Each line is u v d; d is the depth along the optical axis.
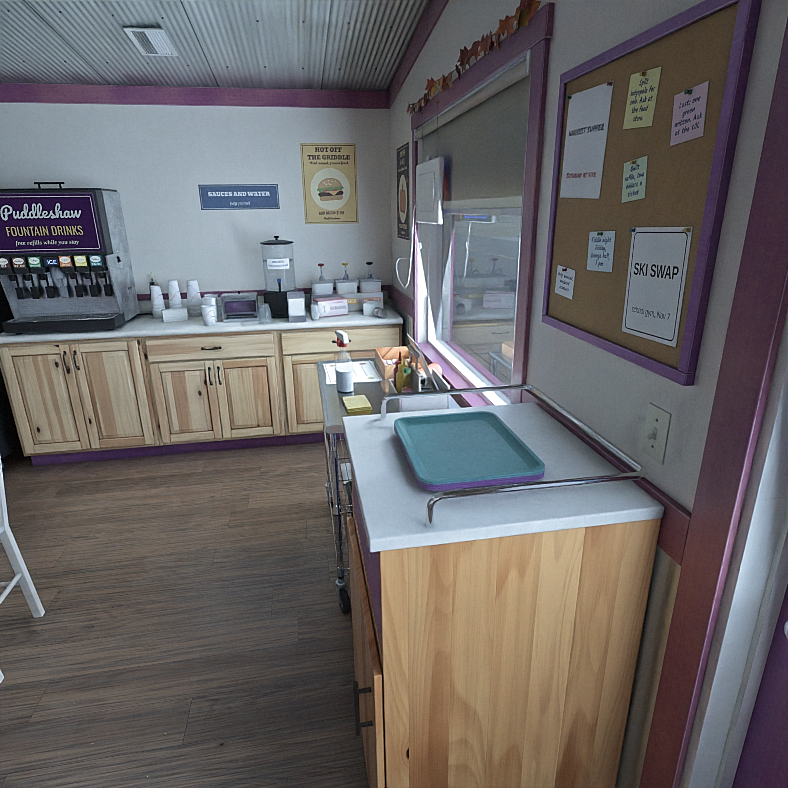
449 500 1.104
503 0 1.728
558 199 1.430
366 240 4.071
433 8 2.467
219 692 1.900
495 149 1.934
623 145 1.134
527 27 1.525
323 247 4.033
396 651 1.075
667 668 1.104
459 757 1.206
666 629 1.107
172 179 3.713
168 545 2.744
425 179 2.711
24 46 2.852
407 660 1.088
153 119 3.580
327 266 4.083
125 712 1.829
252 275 4.009
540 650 1.144
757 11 0.801
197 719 1.800
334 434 2.033
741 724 1.037
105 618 2.255
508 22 1.601
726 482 0.910
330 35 2.857
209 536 2.816
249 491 3.263
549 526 1.035
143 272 3.871
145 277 3.884
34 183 3.275
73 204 3.175
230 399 3.636
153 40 2.794
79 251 3.261
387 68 3.356
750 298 0.835
